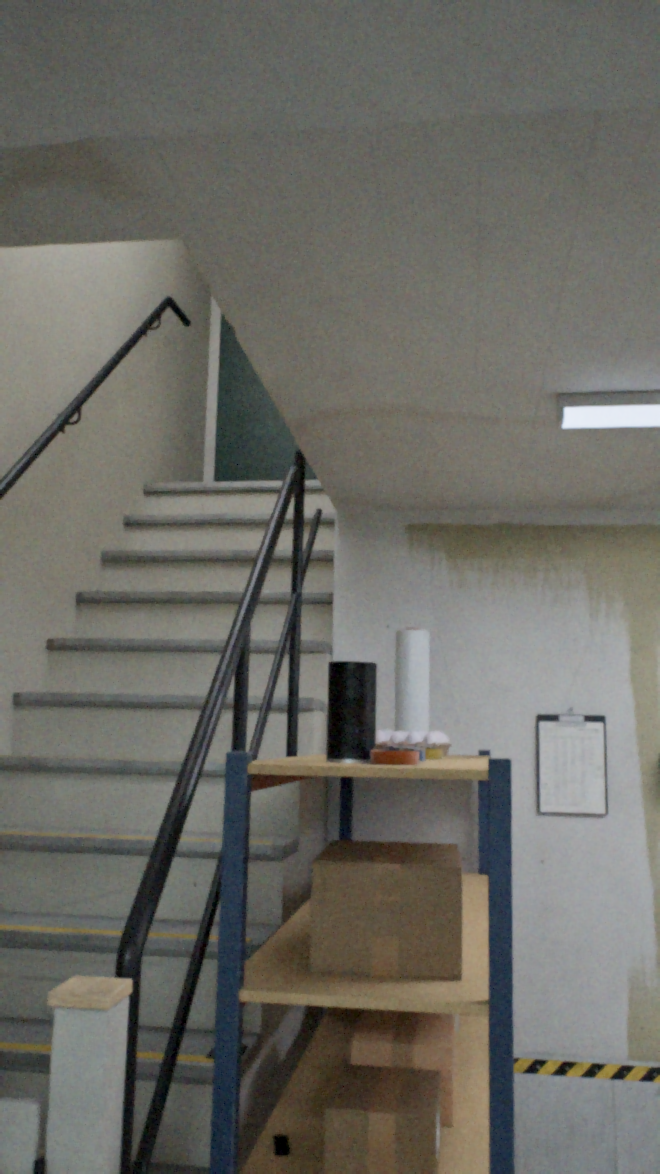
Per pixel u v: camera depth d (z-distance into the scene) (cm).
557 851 315.1
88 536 372.8
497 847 159.8
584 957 308.8
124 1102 141.3
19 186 143.5
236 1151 160.0
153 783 279.1
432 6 80.3
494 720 324.6
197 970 180.1
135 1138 199.9
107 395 392.4
